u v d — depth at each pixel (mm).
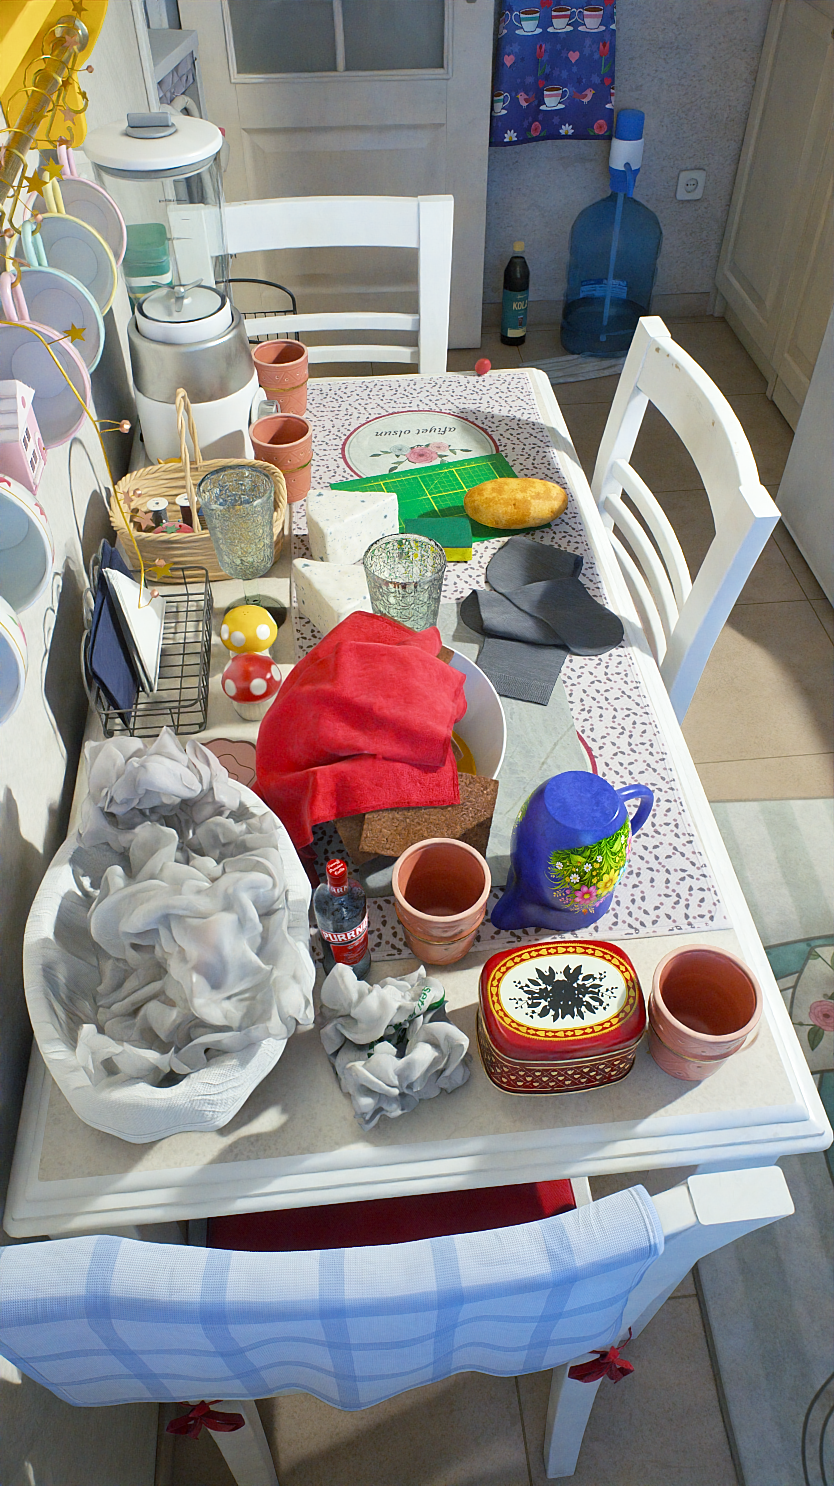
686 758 1027
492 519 1230
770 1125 771
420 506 1298
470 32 2548
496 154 2904
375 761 839
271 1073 790
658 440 2802
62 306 813
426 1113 768
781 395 2867
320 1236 956
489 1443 1250
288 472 1260
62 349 743
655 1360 1309
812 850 1852
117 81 1619
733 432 1104
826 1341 1320
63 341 699
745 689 2140
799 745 2032
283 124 2670
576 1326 603
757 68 2812
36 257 777
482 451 1389
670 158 2959
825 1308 1346
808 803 1926
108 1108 678
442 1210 967
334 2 2491
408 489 1323
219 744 1004
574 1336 623
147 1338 543
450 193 2821
